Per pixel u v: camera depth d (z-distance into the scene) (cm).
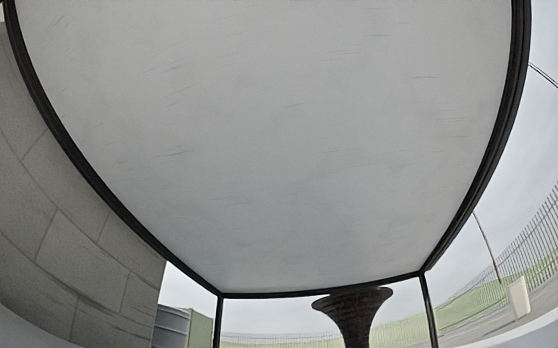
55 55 31.1
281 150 54.2
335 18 33.0
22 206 33.6
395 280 115.6
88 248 57.3
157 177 60.9
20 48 23.3
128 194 66.7
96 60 35.2
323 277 111.0
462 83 38.4
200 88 42.9
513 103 35.4
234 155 55.3
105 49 33.9
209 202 68.1
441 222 77.9
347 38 35.5
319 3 31.2
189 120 48.2
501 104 39.1
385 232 80.5
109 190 64.7
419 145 51.9
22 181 34.5
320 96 44.4
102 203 68.4
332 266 100.8
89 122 46.5
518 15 19.4
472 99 40.7
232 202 67.8
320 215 72.0
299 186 62.7
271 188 63.4
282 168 58.2
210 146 53.4
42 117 39.2
